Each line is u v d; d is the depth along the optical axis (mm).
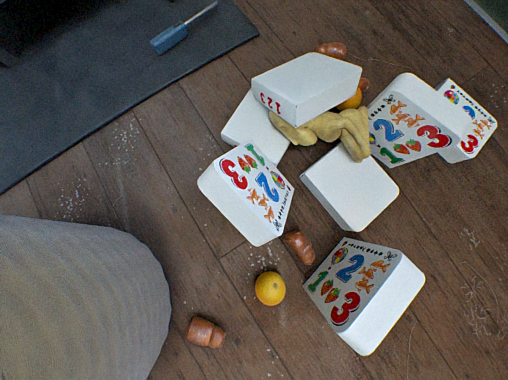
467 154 391
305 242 367
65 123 447
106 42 487
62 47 487
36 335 130
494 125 403
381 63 484
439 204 420
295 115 307
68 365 141
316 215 418
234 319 383
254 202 260
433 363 363
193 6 505
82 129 444
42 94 462
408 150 350
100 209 423
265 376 364
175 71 468
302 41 496
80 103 456
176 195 428
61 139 440
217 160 250
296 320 382
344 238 396
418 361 365
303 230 413
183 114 461
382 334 217
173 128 454
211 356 371
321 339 375
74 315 166
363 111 333
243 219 259
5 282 132
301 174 405
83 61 478
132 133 454
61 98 459
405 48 493
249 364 368
